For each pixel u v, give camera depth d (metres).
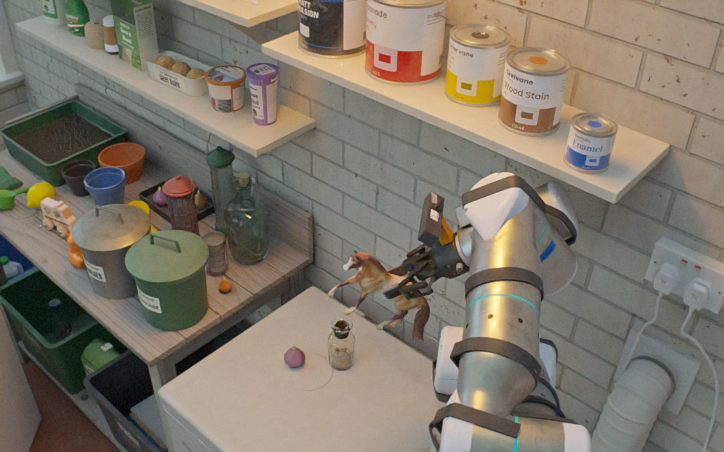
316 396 1.732
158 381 1.869
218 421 1.665
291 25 1.766
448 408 0.918
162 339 1.825
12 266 3.128
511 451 0.871
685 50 1.155
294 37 1.572
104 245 1.817
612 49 1.241
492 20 1.380
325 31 1.452
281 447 1.613
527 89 1.205
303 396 1.731
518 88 1.213
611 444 1.436
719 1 1.084
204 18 1.990
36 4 2.656
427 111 1.314
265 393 1.735
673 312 1.390
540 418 0.922
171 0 2.058
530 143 1.233
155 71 2.000
